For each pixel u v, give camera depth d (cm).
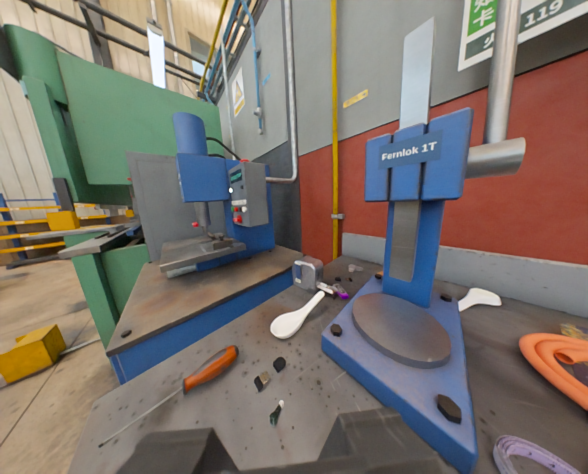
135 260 98.7
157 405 15.9
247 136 125.4
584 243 27.4
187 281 55.8
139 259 100.0
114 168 88.1
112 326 88.4
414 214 19.1
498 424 13.8
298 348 23.3
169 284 54.1
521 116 30.5
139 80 91.3
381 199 19.3
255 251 81.9
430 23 15.1
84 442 14.2
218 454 5.6
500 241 35.3
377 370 16.7
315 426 14.8
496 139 15.7
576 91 25.8
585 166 26.3
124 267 95.2
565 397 15.1
